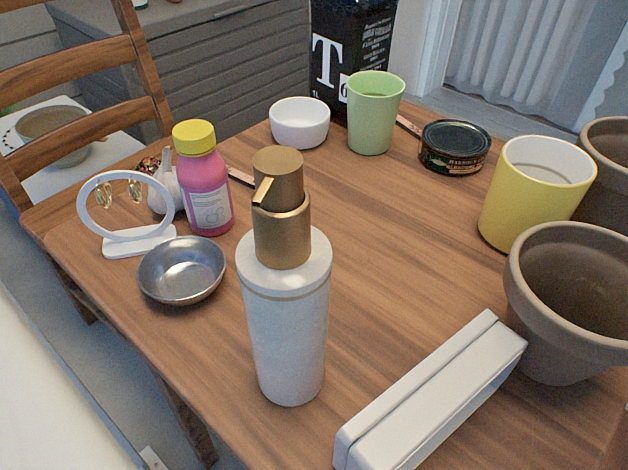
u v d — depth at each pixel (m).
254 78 1.766
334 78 0.575
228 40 1.583
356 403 0.335
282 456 0.307
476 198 0.509
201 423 0.813
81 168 1.091
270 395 0.326
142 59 0.945
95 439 0.074
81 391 0.627
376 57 0.565
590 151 0.407
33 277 1.319
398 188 0.521
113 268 0.427
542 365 0.322
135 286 0.412
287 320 0.248
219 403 0.334
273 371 0.295
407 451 0.250
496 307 0.400
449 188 0.522
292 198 0.206
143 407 1.044
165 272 0.423
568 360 0.298
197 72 1.553
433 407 0.269
